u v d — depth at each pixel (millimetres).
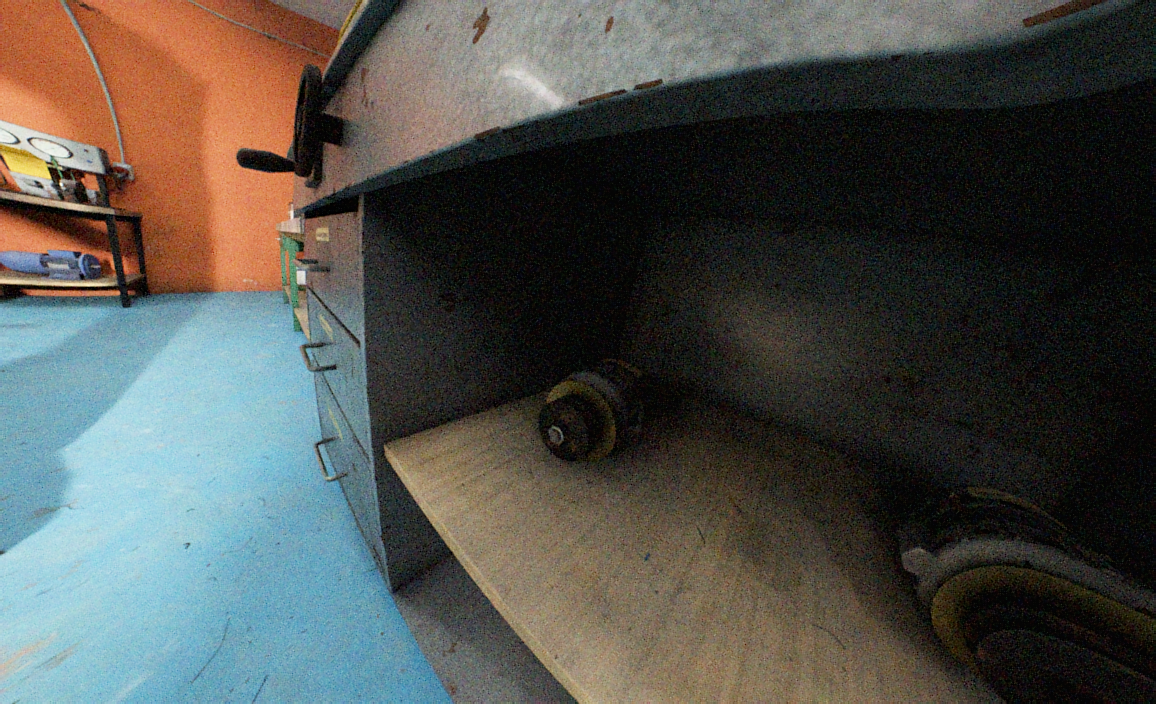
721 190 445
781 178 351
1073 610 135
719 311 643
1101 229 228
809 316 535
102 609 343
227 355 1289
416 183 308
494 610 437
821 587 244
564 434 333
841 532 315
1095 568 140
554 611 207
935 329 415
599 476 370
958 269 386
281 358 1381
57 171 1493
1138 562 255
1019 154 166
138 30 1558
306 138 207
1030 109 131
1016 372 347
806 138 247
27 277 1354
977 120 152
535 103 86
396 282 323
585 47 73
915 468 443
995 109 138
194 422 799
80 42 1455
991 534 173
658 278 726
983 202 250
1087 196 188
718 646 193
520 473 353
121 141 1625
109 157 1611
